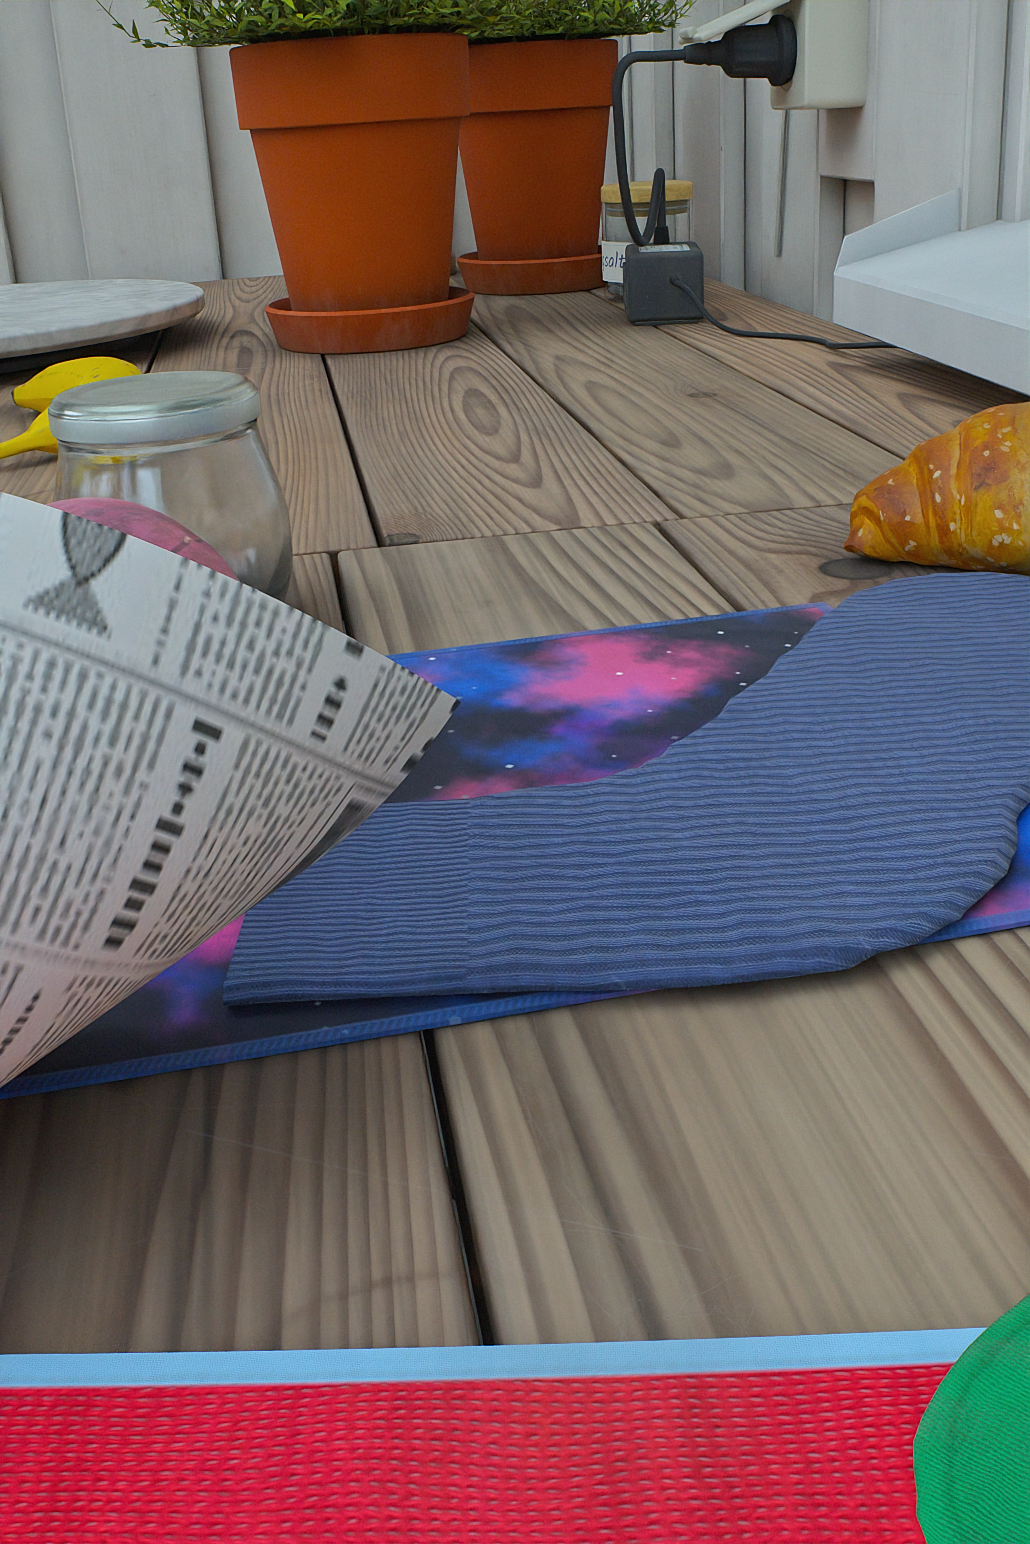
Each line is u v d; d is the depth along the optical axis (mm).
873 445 668
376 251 970
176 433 422
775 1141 233
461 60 954
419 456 693
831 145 1010
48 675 199
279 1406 185
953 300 700
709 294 1183
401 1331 201
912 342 747
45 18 1432
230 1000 270
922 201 881
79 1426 183
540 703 401
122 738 205
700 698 398
